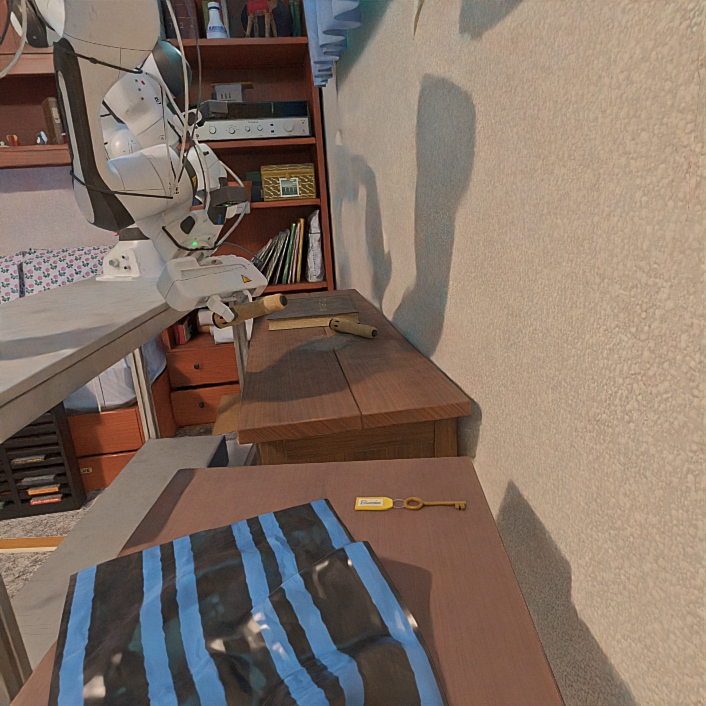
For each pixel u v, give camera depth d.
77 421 2.009
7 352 0.709
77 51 0.628
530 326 0.607
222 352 2.535
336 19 1.185
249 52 2.318
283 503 0.594
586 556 0.457
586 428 0.435
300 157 2.732
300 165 2.388
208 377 2.559
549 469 0.598
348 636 0.399
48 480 1.886
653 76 0.321
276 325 1.287
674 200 0.315
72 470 1.928
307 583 0.427
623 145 0.354
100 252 2.590
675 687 0.360
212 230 0.856
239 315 0.839
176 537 0.545
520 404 0.656
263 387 0.888
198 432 2.194
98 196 0.729
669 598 0.356
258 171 2.717
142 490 1.379
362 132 1.496
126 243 1.407
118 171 0.747
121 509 1.297
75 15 0.614
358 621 0.408
